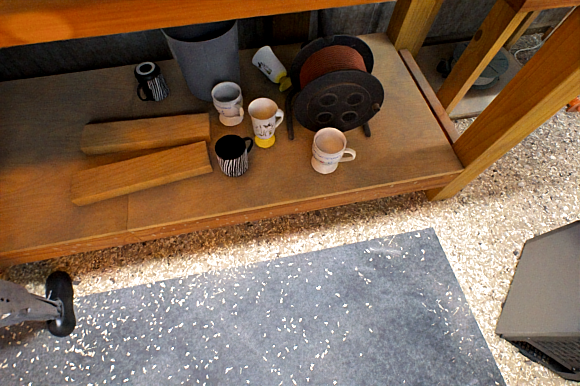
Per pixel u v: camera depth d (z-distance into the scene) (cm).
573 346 67.3
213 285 93.6
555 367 82.2
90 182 79.7
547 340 72.2
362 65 75.9
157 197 81.8
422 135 92.2
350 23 130.9
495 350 85.6
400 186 88.3
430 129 93.3
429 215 105.4
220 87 88.2
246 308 90.4
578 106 124.3
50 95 99.8
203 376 82.1
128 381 81.5
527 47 148.2
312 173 85.6
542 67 60.0
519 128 70.2
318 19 73.2
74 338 86.4
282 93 100.3
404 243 100.2
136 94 100.1
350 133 92.4
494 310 90.7
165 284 93.6
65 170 85.9
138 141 86.2
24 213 79.5
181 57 83.2
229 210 80.1
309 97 74.3
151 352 84.8
